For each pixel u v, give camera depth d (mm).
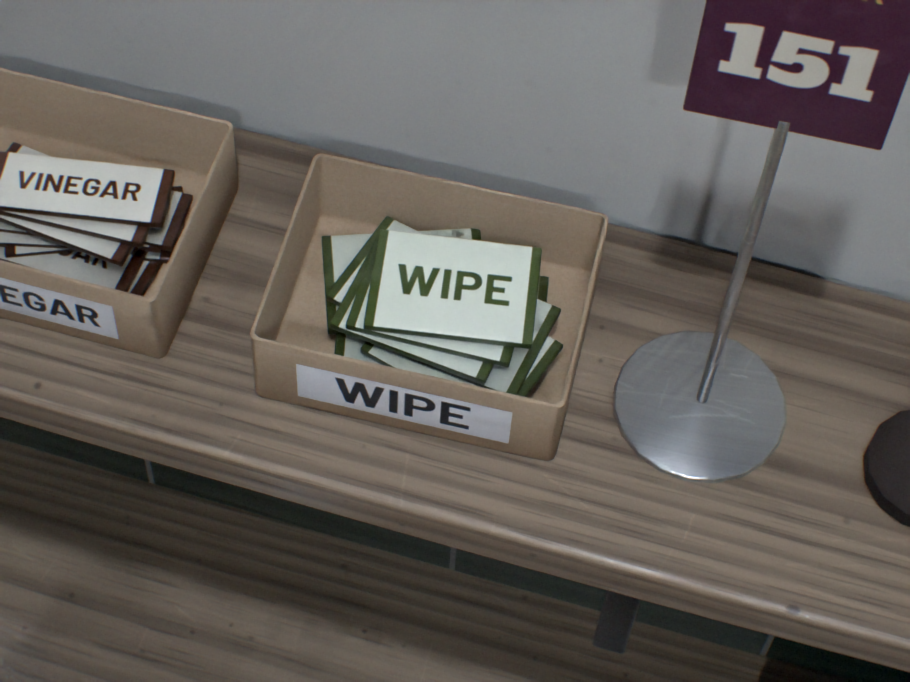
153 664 1081
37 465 1151
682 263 811
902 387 781
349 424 757
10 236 781
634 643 1104
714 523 740
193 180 820
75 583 1107
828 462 758
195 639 1091
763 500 747
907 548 737
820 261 823
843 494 750
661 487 748
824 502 747
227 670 1081
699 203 814
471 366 744
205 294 790
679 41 734
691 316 796
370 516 751
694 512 742
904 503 734
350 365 724
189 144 804
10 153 783
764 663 1100
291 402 759
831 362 786
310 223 794
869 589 726
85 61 856
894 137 743
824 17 566
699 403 763
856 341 793
